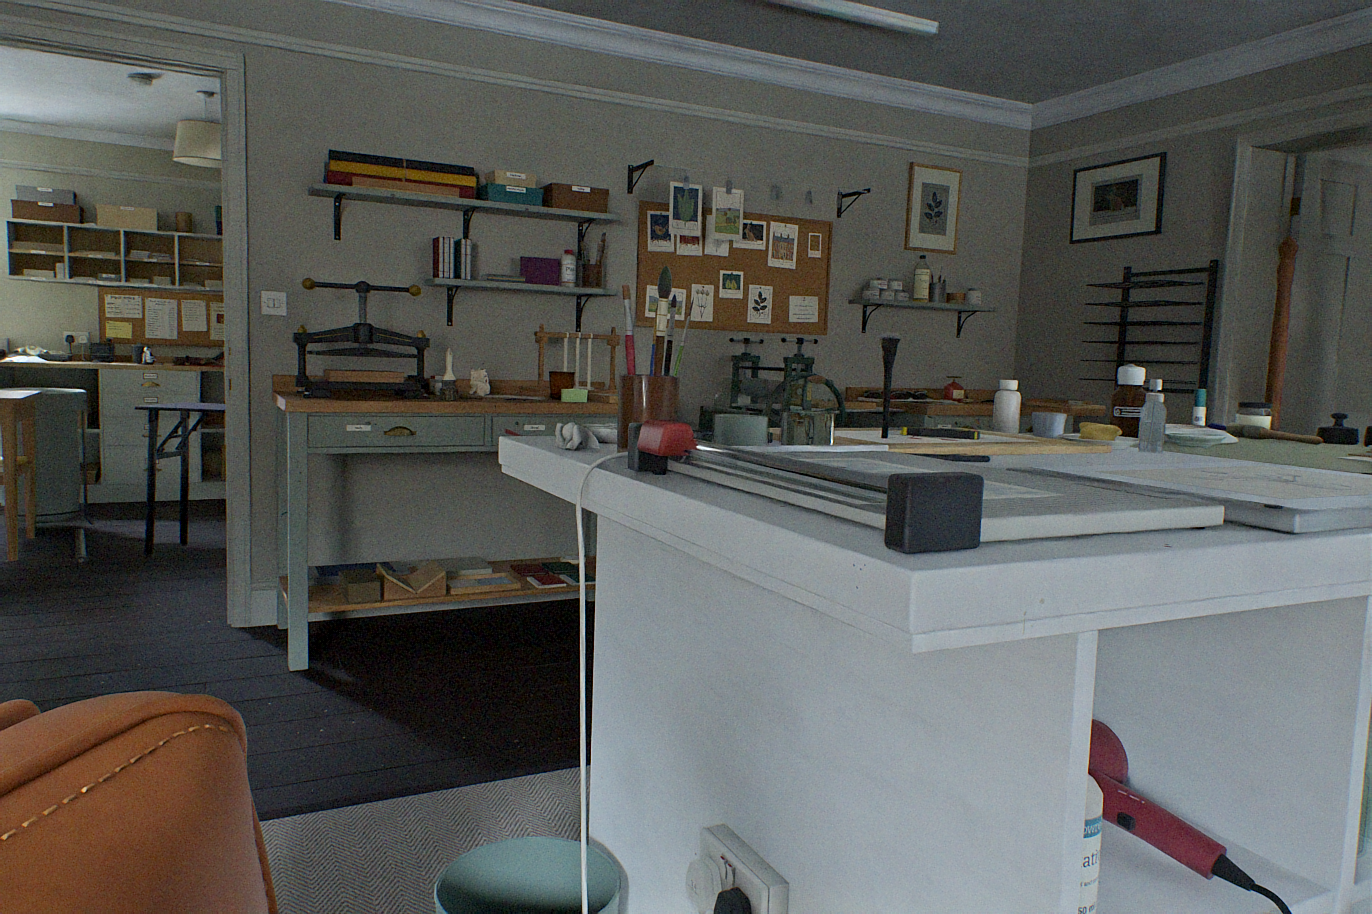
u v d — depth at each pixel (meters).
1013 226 5.115
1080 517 0.753
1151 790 1.048
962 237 4.972
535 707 2.905
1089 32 3.881
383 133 3.681
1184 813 1.014
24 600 3.898
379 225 3.708
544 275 3.917
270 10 3.473
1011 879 0.760
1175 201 4.354
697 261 4.306
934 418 4.245
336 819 2.177
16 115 6.093
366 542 3.807
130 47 3.287
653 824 1.365
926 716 0.845
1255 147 4.050
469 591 3.436
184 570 4.479
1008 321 5.169
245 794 0.281
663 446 1.015
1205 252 4.228
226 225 3.519
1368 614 0.855
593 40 3.969
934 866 0.839
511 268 3.950
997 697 0.770
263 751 2.537
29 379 6.420
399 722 2.757
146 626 3.599
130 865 0.229
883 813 0.901
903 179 4.771
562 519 4.160
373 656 3.331
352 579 3.304
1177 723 1.019
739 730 1.142
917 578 0.625
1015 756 0.754
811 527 0.774
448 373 3.307
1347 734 0.870
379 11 3.632
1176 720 1.020
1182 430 1.863
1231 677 0.965
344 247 3.660
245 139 3.460
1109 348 4.672
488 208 3.734
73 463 5.336
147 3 3.309
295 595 3.138
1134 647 1.064
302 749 2.556
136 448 6.235
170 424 6.305
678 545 0.939
